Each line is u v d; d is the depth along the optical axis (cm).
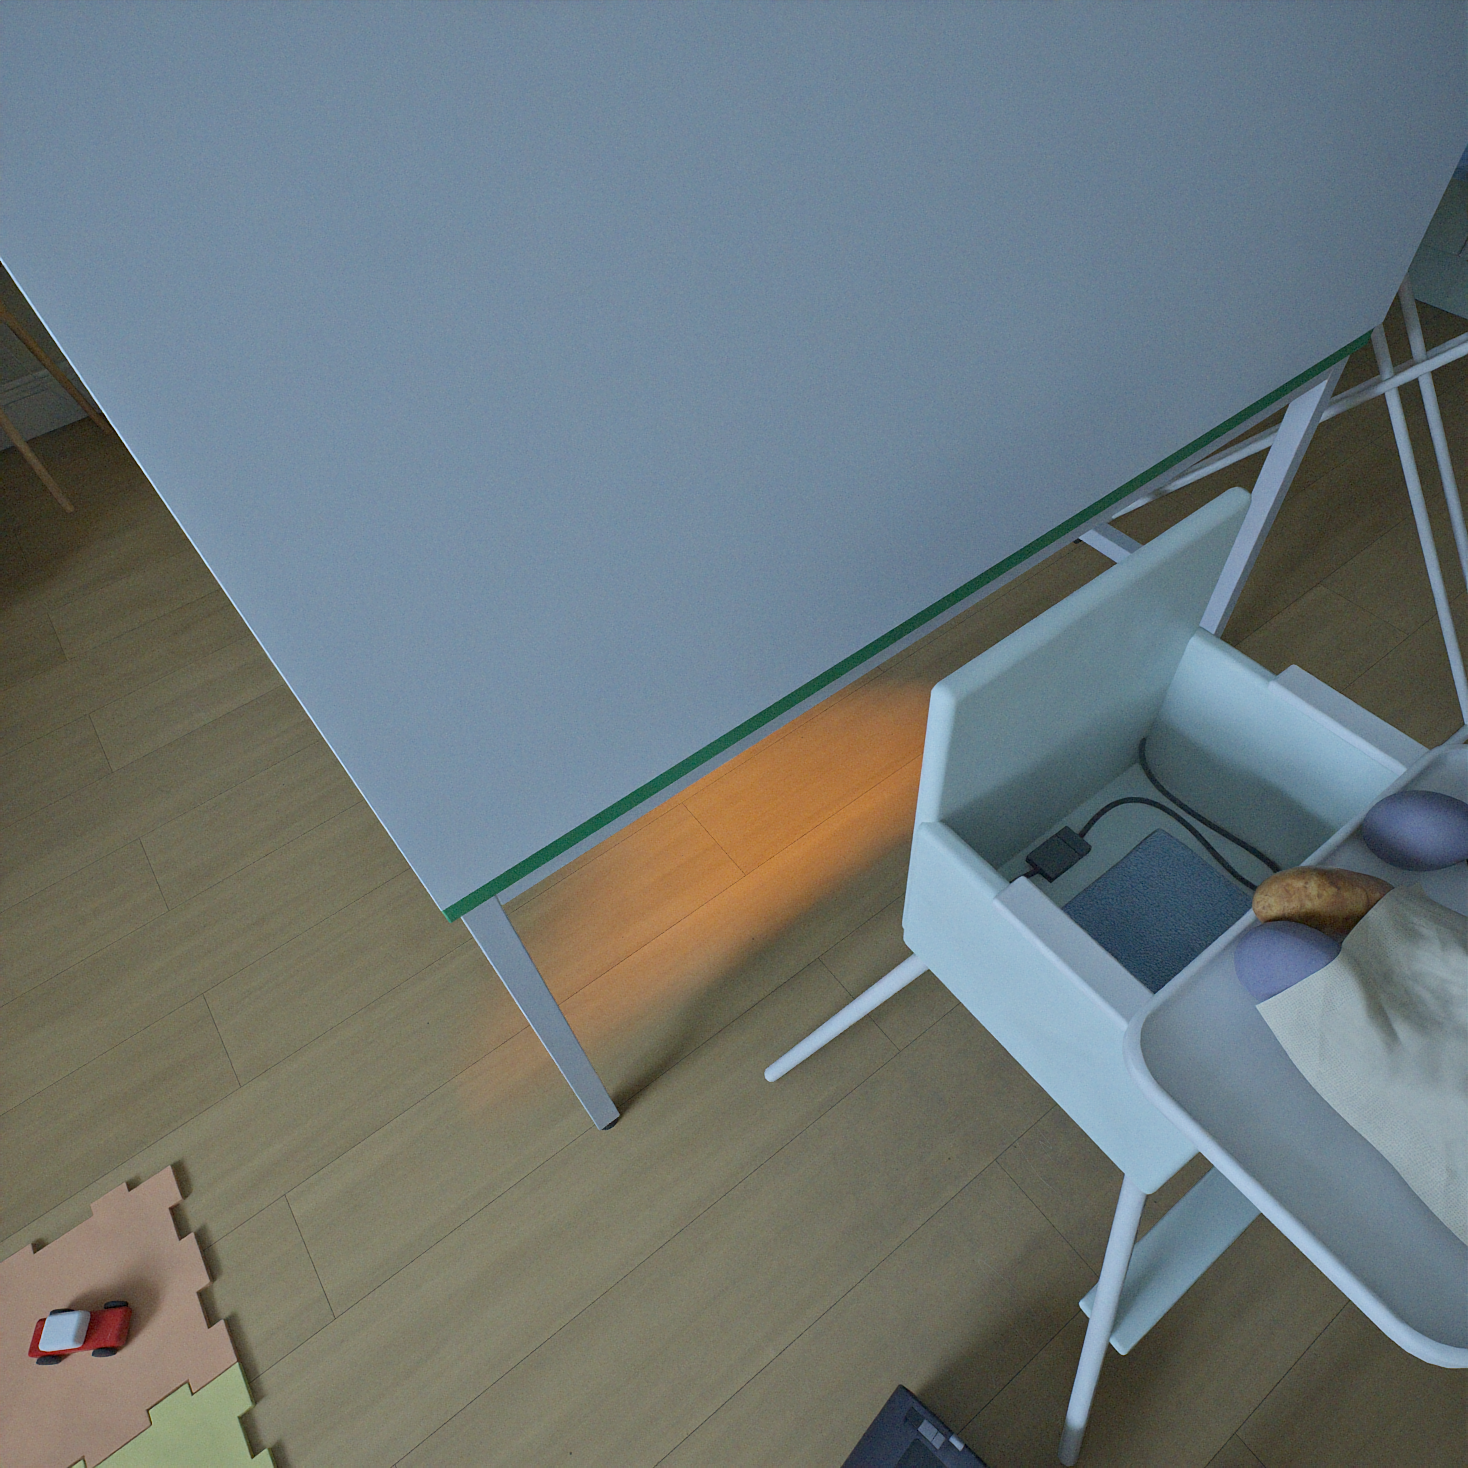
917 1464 102.5
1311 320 109.8
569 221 50.4
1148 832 98.7
